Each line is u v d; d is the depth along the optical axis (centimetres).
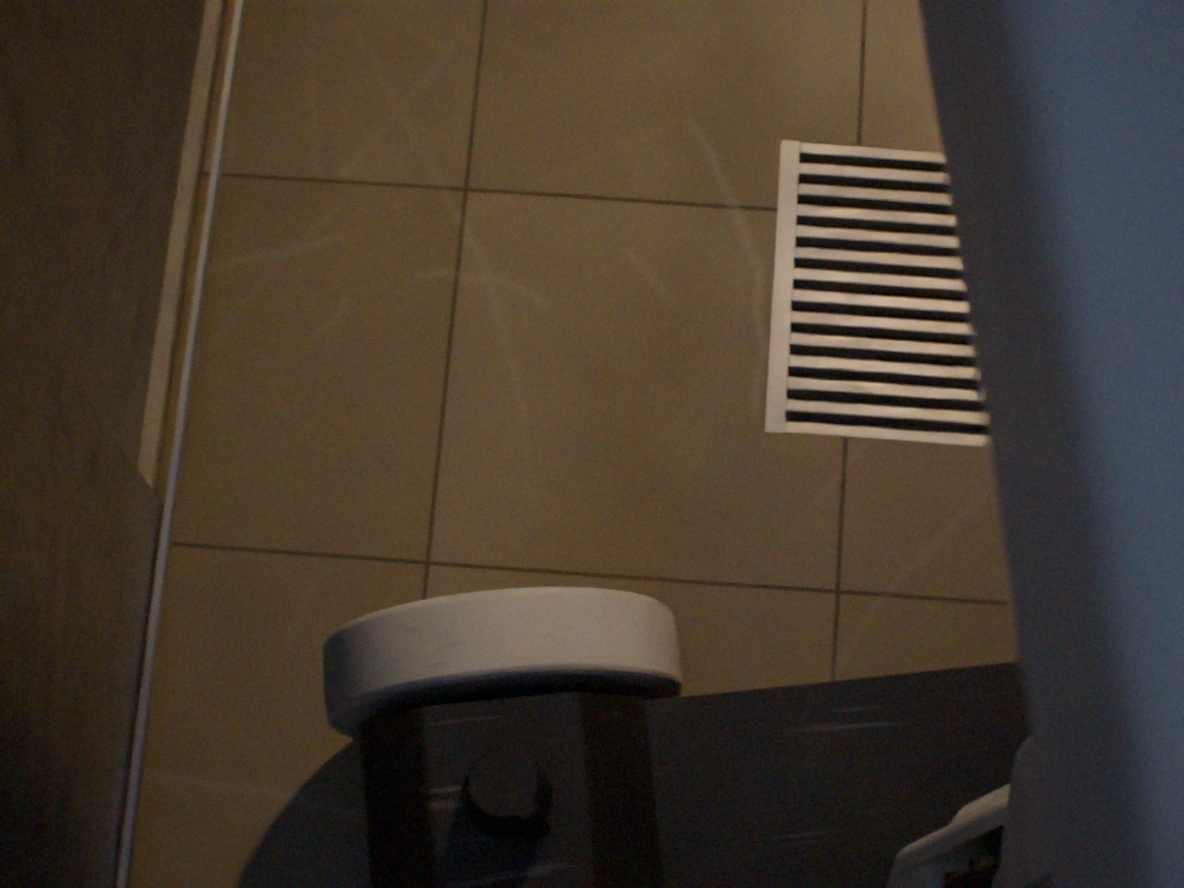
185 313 152.2
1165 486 7.9
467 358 151.1
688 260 153.0
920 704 127.2
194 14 142.0
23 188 108.2
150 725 144.4
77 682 117.8
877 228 154.9
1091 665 9.2
